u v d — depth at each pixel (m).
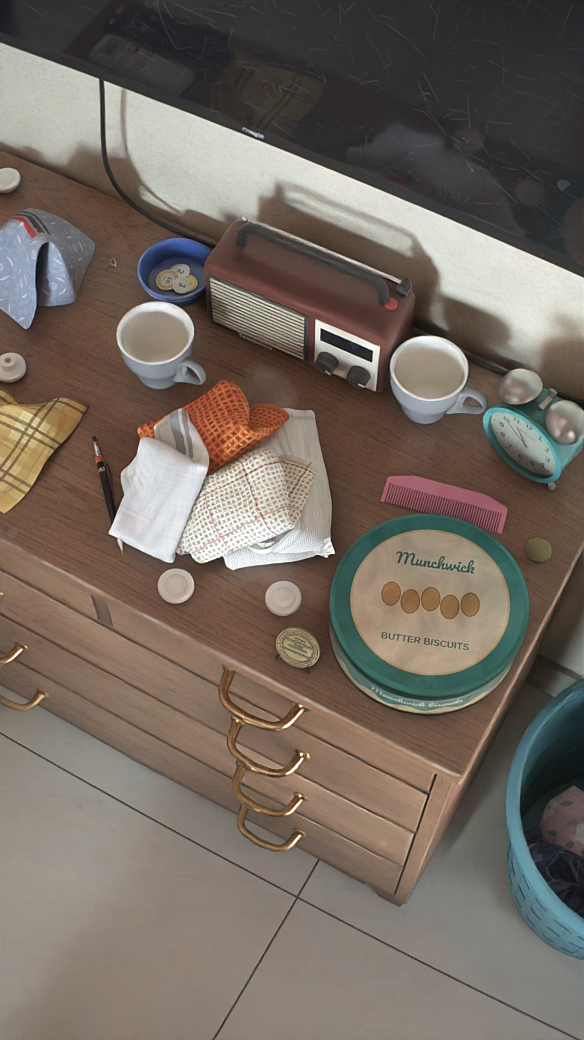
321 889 2.082
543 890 1.724
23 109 1.637
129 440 1.516
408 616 1.348
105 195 1.674
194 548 1.423
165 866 2.100
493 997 2.002
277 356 1.564
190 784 2.044
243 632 1.413
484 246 1.423
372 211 1.471
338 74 1.199
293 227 1.567
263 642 1.407
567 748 2.020
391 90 1.183
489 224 1.265
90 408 1.535
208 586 1.436
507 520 1.468
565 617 2.002
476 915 2.060
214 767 1.896
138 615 1.429
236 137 1.482
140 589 1.435
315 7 1.142
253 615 1.421
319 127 1.273
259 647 1.405
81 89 1.546
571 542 1.456
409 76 1.157
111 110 1.552
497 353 1.566
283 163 1.479
